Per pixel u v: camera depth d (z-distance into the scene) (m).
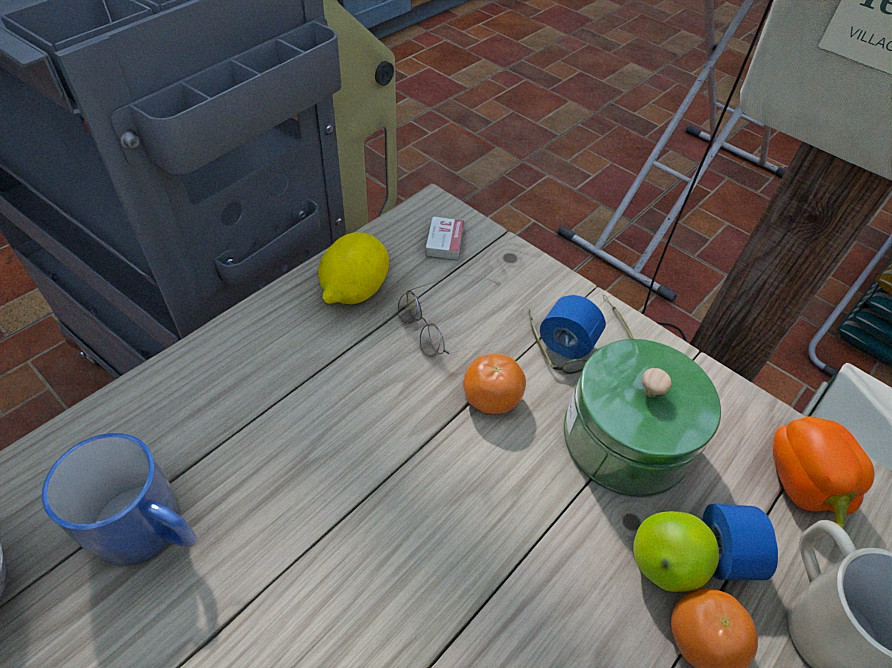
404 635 0.520
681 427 0.561
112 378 1.570
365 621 0.526
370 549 0.564
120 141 0.653
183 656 0.504
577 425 0.600
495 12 2.968
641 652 0.519
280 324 0.726
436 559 0.561
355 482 0.605
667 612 0.540
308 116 0.861
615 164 2.235
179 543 0.530
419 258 0.805
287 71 0.716
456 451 0.631
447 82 2.543
